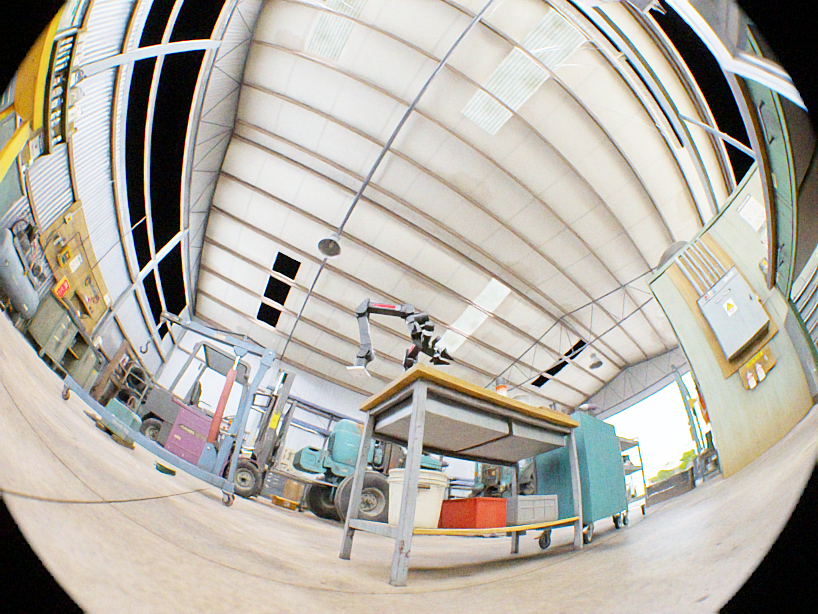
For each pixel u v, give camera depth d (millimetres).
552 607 253
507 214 6146
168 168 3806
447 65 3644
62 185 1352
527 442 1327
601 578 327
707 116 2064
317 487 4578
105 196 2399
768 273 439
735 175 2303
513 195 5677
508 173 5145
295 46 3688
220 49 2886
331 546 1136
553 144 4429
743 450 693
